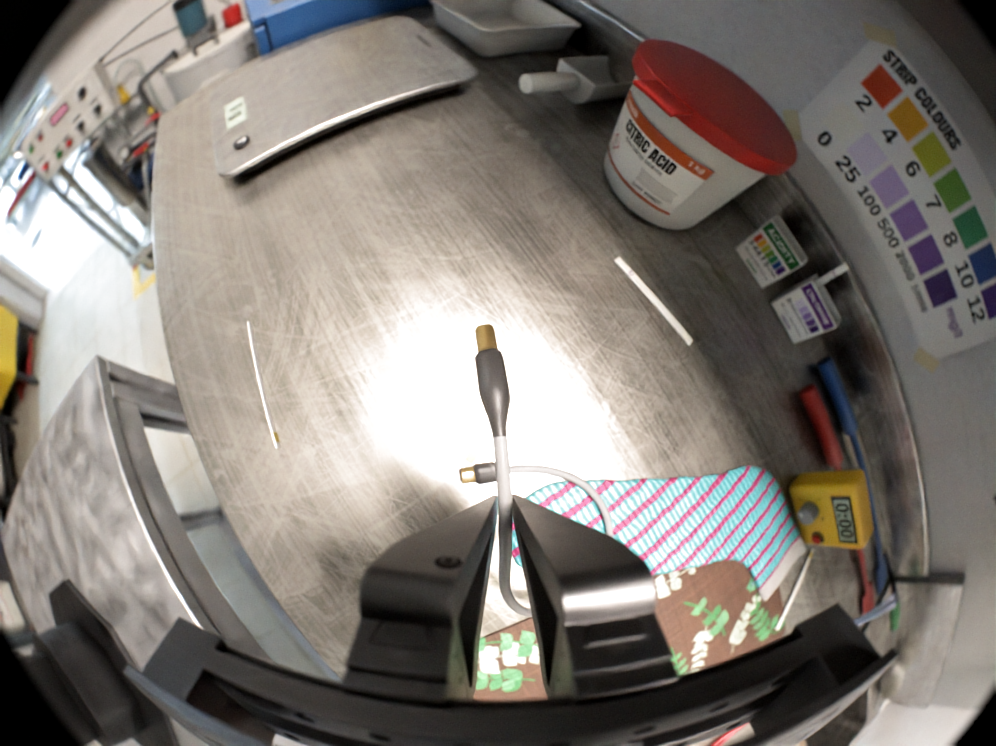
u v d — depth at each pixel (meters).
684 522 0.241
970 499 0.157
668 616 0.224
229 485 0.191
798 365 0.309
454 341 0.246
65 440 0.130
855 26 0.099
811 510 0.234
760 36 0.196
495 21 0.365
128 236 0.736
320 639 0.178
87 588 0.101
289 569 0.187
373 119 0.283
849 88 0.155
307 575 0.189
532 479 0.234
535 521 0.100
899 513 0.269
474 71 0.290
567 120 0.325
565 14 0.330
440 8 0.304
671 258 0.302
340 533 0.202
